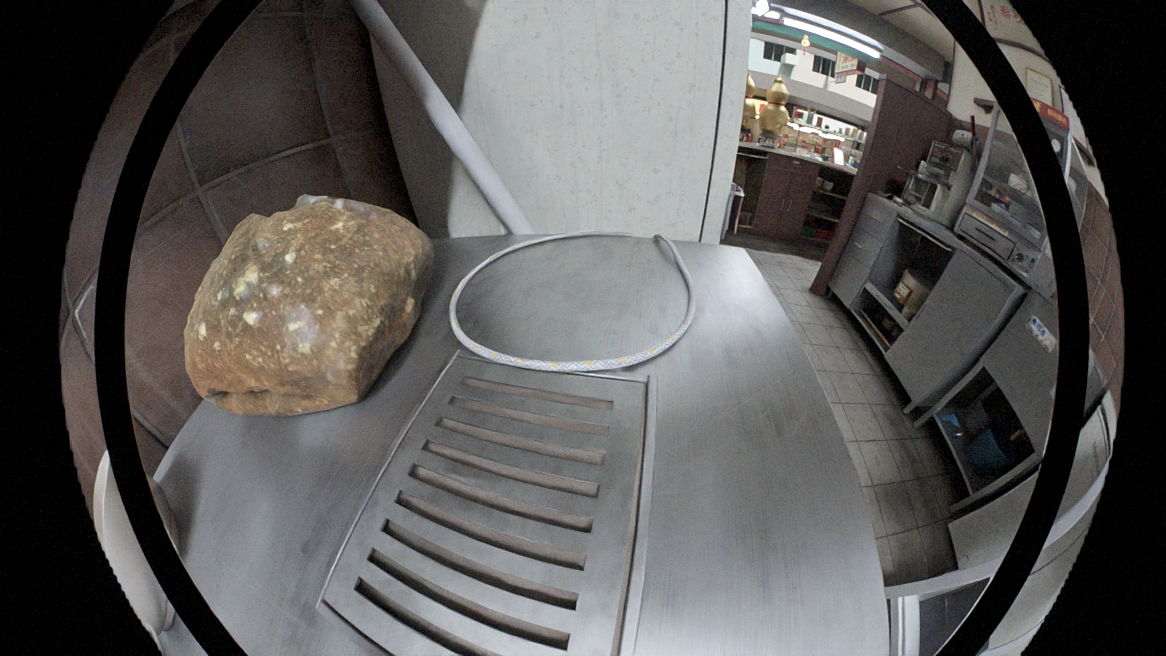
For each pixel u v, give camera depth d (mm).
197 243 74
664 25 135
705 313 136
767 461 74
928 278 761
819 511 58
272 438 76
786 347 114
